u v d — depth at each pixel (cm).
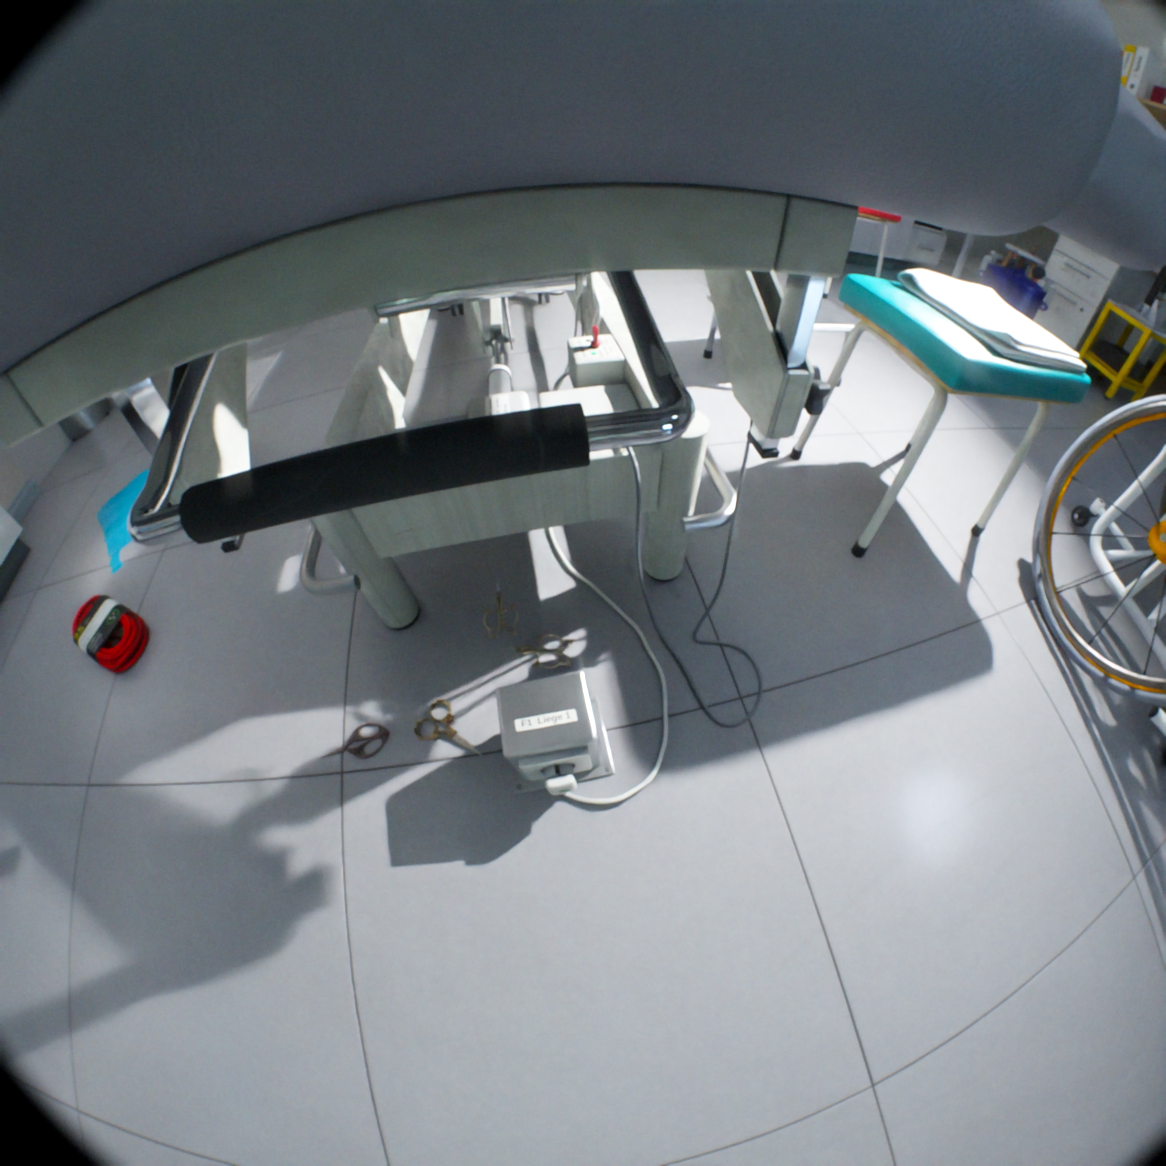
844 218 8.7
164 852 43.9
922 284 62.3
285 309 7.6
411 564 79.7
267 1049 30.7
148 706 58.0
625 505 62.1
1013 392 52.8
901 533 87.6
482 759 59.2
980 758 58.1
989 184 5.3
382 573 60.7
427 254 7.8
